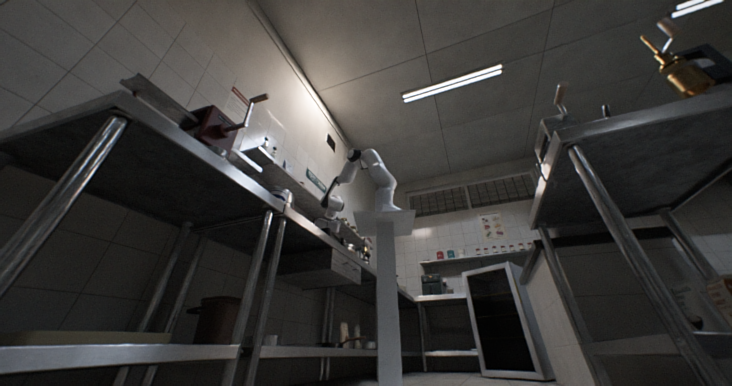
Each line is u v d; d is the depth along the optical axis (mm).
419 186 5033
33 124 835
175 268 1378
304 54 2962
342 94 3409
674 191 1230
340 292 2943
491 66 3089
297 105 2853
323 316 2463
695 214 3493
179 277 1388
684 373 1150
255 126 2152
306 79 3179
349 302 3102
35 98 1064
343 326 2251
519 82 3330
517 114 3766
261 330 1076
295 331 2132
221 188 1136
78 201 1103
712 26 2900
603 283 1362
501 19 2714
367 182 4623
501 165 4680
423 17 2672
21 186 987
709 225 3401
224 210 1302
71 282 1046
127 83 969
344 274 1798
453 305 3830
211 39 1915
